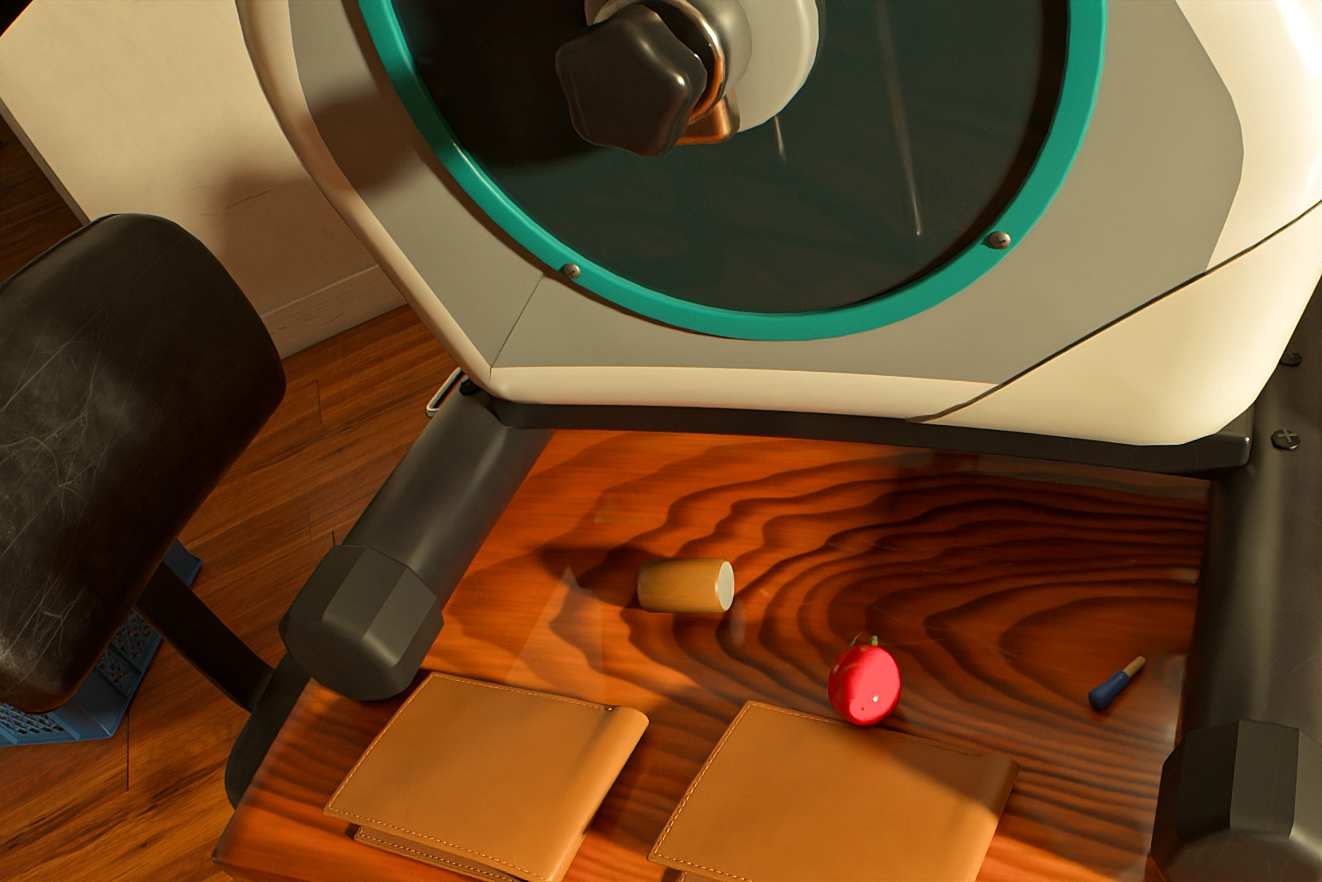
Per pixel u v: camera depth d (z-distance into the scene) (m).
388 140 0.303
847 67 0.269
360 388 1.850
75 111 1.412
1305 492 0.411
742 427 0.455
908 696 0.442
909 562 0.480
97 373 0.661
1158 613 0.460
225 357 0.762
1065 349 0.349
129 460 0.698
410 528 0.432
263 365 0.803
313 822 0.425
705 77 0.234
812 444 0.525
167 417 0.724
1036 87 0.266
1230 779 0.341
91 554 0.678
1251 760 0.343
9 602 0.614
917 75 0.268
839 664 0.410
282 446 1.780
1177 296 0.320
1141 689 0.440
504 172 0.312
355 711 0.454
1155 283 0.319
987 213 0.307
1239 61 0.248
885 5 0.250
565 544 0.498
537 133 0.297
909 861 0.383
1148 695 0.439
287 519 1.666
